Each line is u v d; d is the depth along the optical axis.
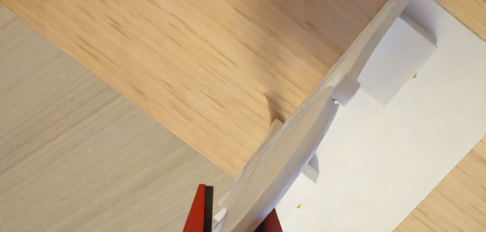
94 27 0.354
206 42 0.347
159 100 0.358
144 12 0.348
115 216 1.370
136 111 1.311
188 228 0.228
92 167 1.353
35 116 1.346
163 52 0.351
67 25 0.356
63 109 1.334
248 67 0.346
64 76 1.317
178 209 1.345
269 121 0.351
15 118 1.354
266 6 0.338
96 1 0.351
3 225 1.415
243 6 0.340
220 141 0.358
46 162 1.366
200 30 0.346
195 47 0.348
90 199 1.370
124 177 1.347
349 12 0.332
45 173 1.372
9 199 1.399
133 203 1.358
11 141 1.367
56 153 1.358
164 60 0.352
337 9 0.333
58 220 1.393
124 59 0.356
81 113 1.330
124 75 0.358
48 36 0.360
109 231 1.380
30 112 1.346
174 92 0.355
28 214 1.400
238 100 0.351
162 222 1.357
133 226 1.369
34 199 1.390
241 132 0.355
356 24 0.333
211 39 0.346
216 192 1.325
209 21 0.344
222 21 0.343
